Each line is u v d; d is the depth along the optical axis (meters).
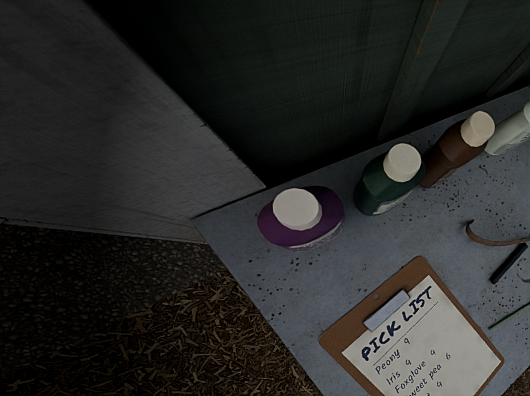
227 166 0.340
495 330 0.644
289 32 0.239
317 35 0.258
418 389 0.548
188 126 0.241
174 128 0.235
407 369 0.542
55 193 0.234
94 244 0.930
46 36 0.135
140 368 0.953
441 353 0.576
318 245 0.445
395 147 0.336
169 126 0.230
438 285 0.587
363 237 0.531
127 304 0.953
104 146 0.215
